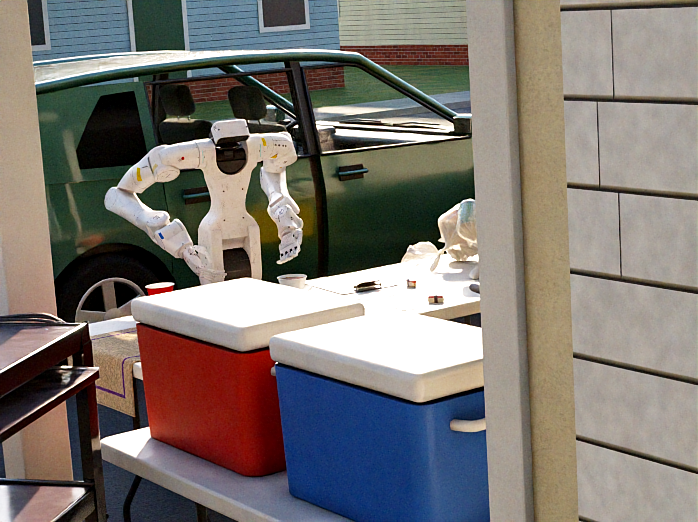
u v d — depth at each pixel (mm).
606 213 1948
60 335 3379
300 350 3034
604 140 1931
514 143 2058
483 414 2838
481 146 2098
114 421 6551
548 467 2115
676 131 1832
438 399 2788
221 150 5466
